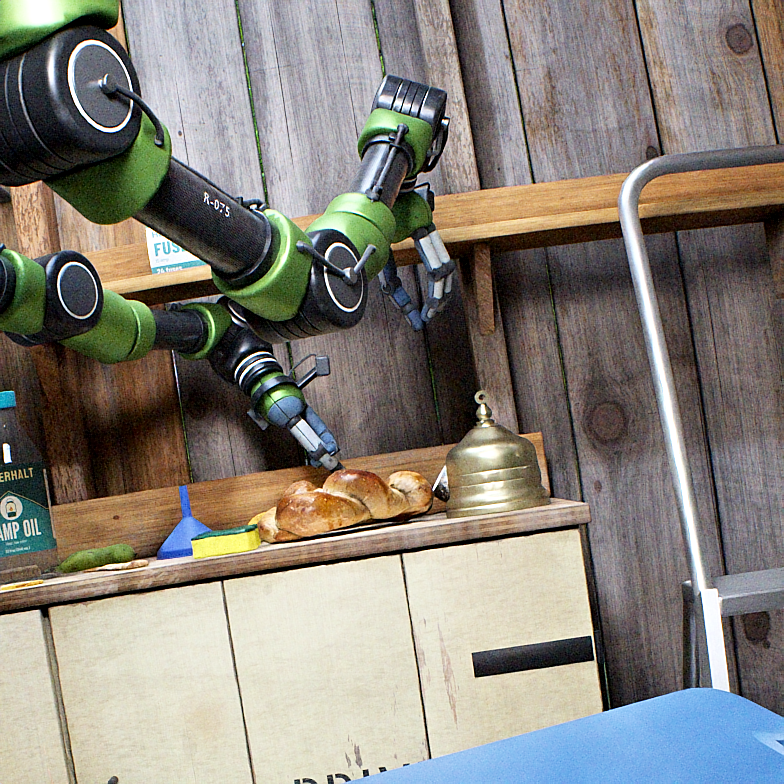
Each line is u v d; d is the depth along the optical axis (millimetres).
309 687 1906
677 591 2404
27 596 1895
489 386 2288
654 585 2405
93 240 2368
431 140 1801
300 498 1958
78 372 2390
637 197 1938
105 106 1294
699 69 2302
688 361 2360
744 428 2370
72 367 2345
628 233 1929
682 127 2315
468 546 1879
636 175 1936
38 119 1269
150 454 2406
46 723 1923
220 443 2401
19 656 1914
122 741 1922
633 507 2391
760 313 2347
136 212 1385
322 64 2323
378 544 1874
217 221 1469
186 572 1885
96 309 1945
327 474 2291
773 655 2411
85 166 1344
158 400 2396
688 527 1874
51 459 2323
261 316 1603
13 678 1917
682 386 2365
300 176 2346
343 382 2383
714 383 2363
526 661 1892
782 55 2294
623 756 660
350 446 2395
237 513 2302
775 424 2367
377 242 1671
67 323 1904
